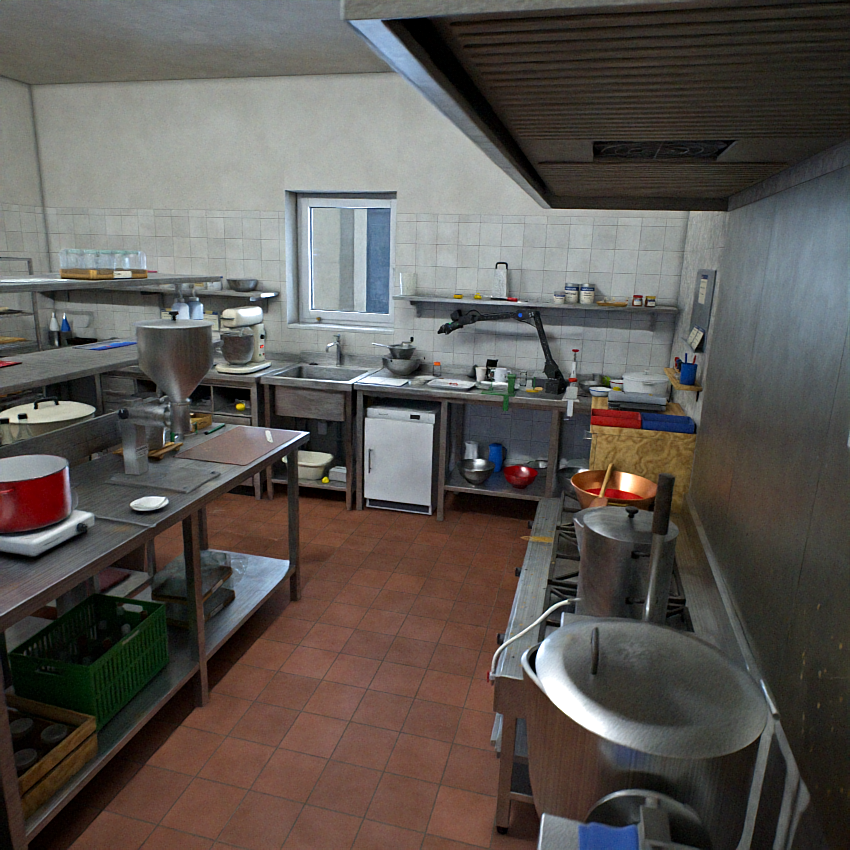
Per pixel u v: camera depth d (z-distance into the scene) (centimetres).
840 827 118.2
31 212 514.9
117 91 487.3
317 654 288.5
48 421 275.7
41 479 179.6
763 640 173.9
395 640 300.8
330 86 447.8
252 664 280.0
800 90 105.6
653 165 192.3
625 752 107.6
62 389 555.4
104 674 210.9
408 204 453.5
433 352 473.8
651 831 97.1
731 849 115.2
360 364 488.5
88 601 243.1
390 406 444.2
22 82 496.7
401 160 447.7
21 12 345.2
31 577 169.8
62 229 526.6
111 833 197.4
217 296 506.3
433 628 311.5
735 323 244.9
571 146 169.4
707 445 276.6
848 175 144.7
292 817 205.1
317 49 391.8
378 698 261.2
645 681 119.7
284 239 481.8
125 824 200.6
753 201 236.0
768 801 159.0
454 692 266.3
